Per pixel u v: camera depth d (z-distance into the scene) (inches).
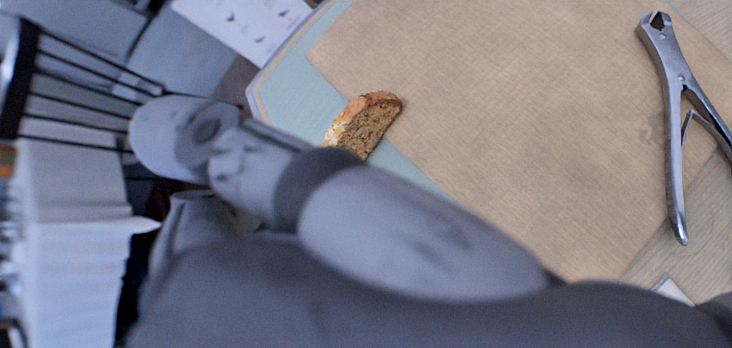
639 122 7.99
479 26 7.28
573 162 7.84
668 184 7.69
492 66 7.42
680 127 7.40
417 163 7.34
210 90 26.52
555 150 7.77
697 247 8.58
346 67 6.77
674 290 8.37
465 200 7.56
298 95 6.66
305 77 6.65
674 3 8.12
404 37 6.99
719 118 7.60
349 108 5.42
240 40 18.89
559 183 7.82
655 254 8.42
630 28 7.82
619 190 8.02
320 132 6.94
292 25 25.18
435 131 7.35
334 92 6.92
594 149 7.88
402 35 6.97
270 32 22.60
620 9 7.74
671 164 7.50
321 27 6.53
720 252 8.70
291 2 21.95
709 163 8.51
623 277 8.34
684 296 8.40
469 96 7.40
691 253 8.57
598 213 7.98
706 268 8.66
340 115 5.33
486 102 7.47
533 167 7.72
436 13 7.06
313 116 6.85
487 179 7.60
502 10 7.32
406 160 7.43
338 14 6.60
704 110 7.74
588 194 7.93
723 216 8.65
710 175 8.53
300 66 6.56
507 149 7.62
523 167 7.69
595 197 7.95
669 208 7.83
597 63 7.76
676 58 7.29
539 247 7.85
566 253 7.94
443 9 7.07
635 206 8.10
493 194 7.64
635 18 7.82
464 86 7.36
